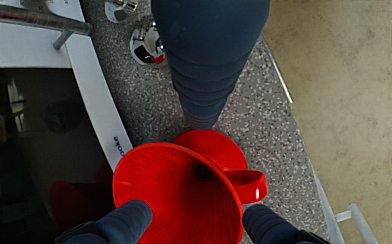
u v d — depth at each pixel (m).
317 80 0.934
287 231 0.056
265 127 0.203
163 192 0.201
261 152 0.209
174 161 0.186
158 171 0.190
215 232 0.163
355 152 0.919
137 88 0.248
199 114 0.061
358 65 0.838
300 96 0.982
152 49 0.170
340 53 0.862
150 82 0.240
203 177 0.239
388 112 0.814
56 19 0.146
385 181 0.869
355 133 0.905
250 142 0.211
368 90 0.840
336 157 0.964
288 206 0.209
